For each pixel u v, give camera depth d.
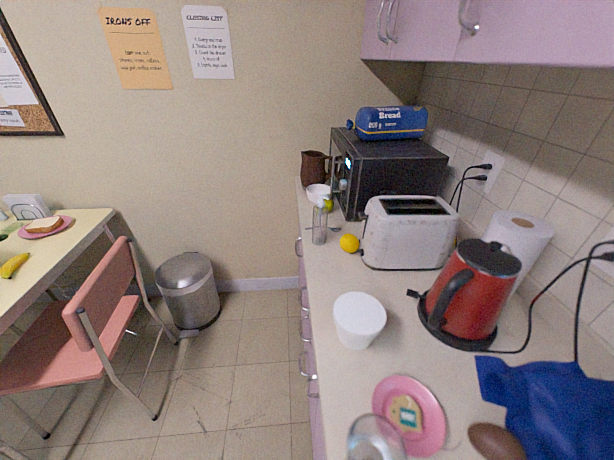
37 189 1.360
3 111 1.129
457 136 0.991
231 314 1.736
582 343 0.576
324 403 0.493
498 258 0.518
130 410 1.258
